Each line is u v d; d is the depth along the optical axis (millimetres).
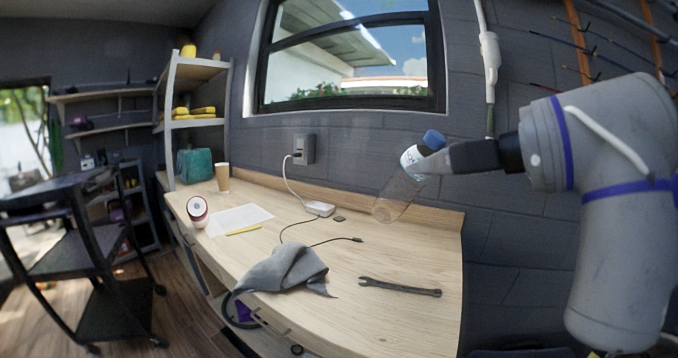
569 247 324
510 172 165
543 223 391
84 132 476
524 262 435
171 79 607
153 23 869
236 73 940
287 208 681
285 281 308
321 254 432
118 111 888
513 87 385
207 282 802
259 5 786
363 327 236
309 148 722
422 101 616
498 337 485
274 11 872
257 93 972
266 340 659
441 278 340
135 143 1181
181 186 854
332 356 272
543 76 313
